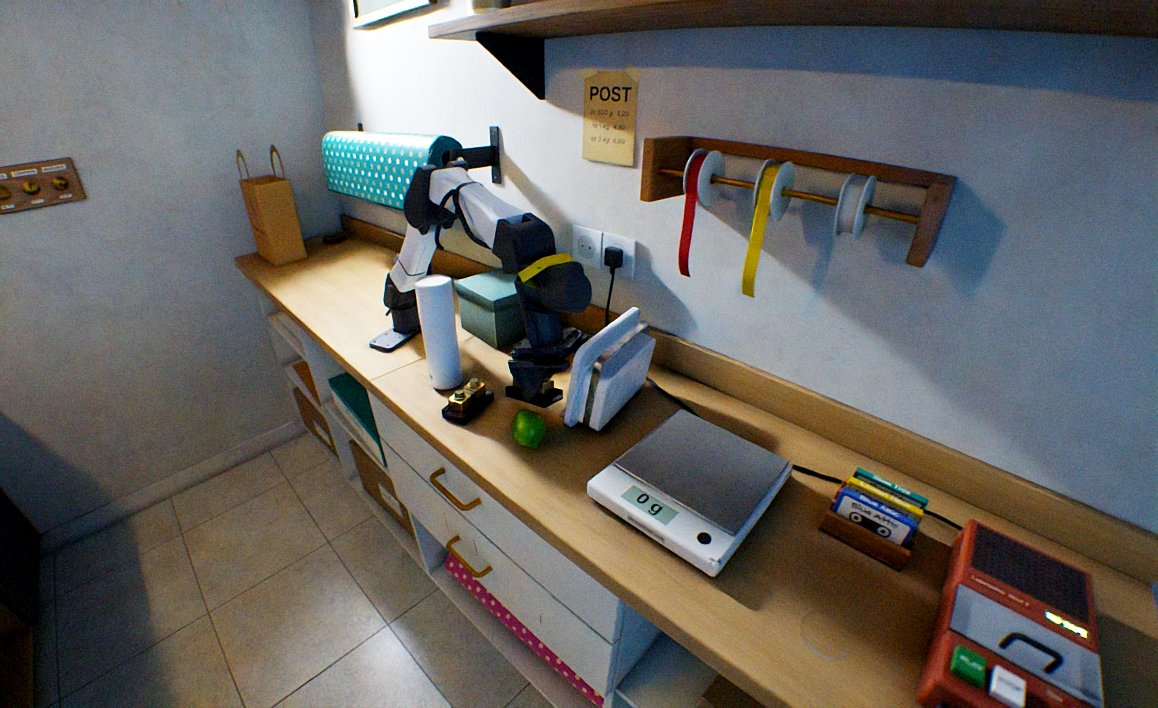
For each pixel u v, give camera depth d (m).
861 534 0.562
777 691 0.428
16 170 1.084
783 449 0.753
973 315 0.571
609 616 0.650
